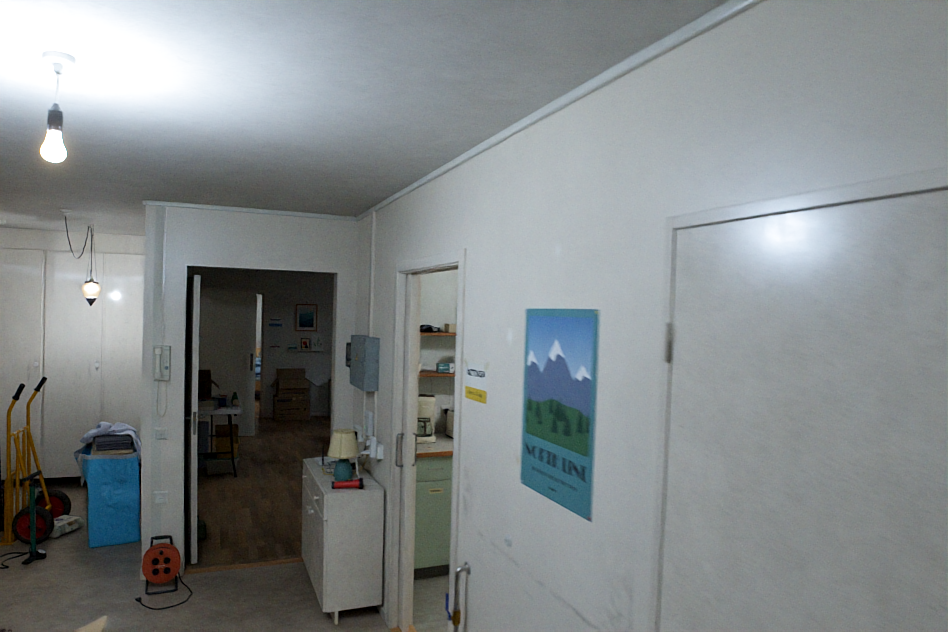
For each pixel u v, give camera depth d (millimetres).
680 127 1386
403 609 3398
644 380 1488
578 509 1735
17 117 2119
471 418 2457
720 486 1241
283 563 4298
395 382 3440
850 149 1001
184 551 4417
